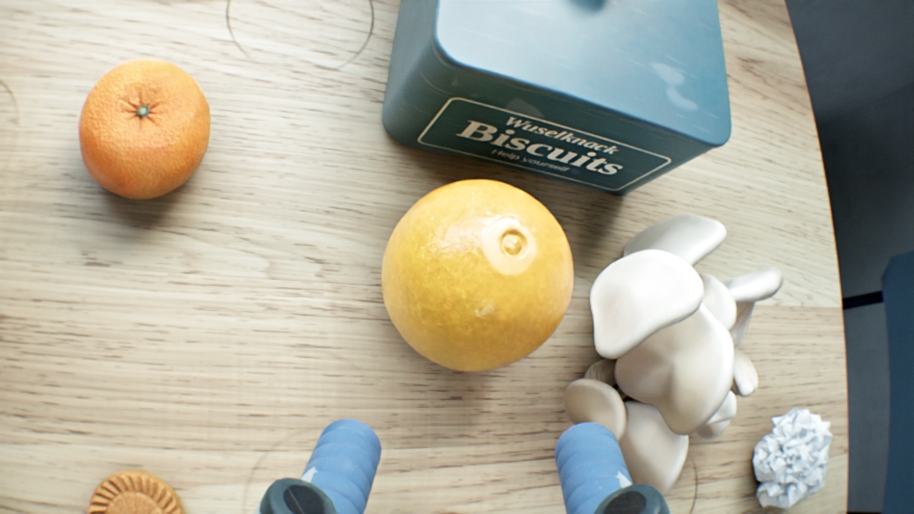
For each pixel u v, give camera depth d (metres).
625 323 0.263
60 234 0.258
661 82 0.277
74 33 0.277
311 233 0.301
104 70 0.280
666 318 0.253
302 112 0.312
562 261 0.254
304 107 0.312
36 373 0.242
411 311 0.251
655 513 0.109
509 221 0.247
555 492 0.316
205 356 0.272
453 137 0.308
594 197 0.360
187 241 0.280
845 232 1.118
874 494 0.970
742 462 0.361
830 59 0.920
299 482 0.121
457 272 0.238
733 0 0.452
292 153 0.306
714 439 0.357
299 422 0.281
